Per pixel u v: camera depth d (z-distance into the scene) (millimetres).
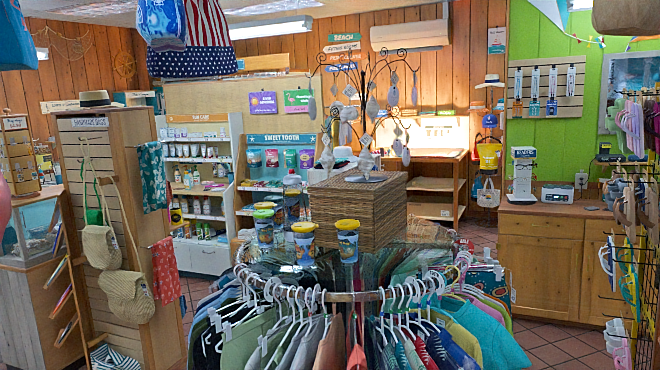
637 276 1725
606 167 3272
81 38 5677
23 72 5066
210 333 1691
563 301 3303
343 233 1644
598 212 3141
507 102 3551
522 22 3405
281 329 1595
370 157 1669
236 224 4354
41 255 2907
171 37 1223
